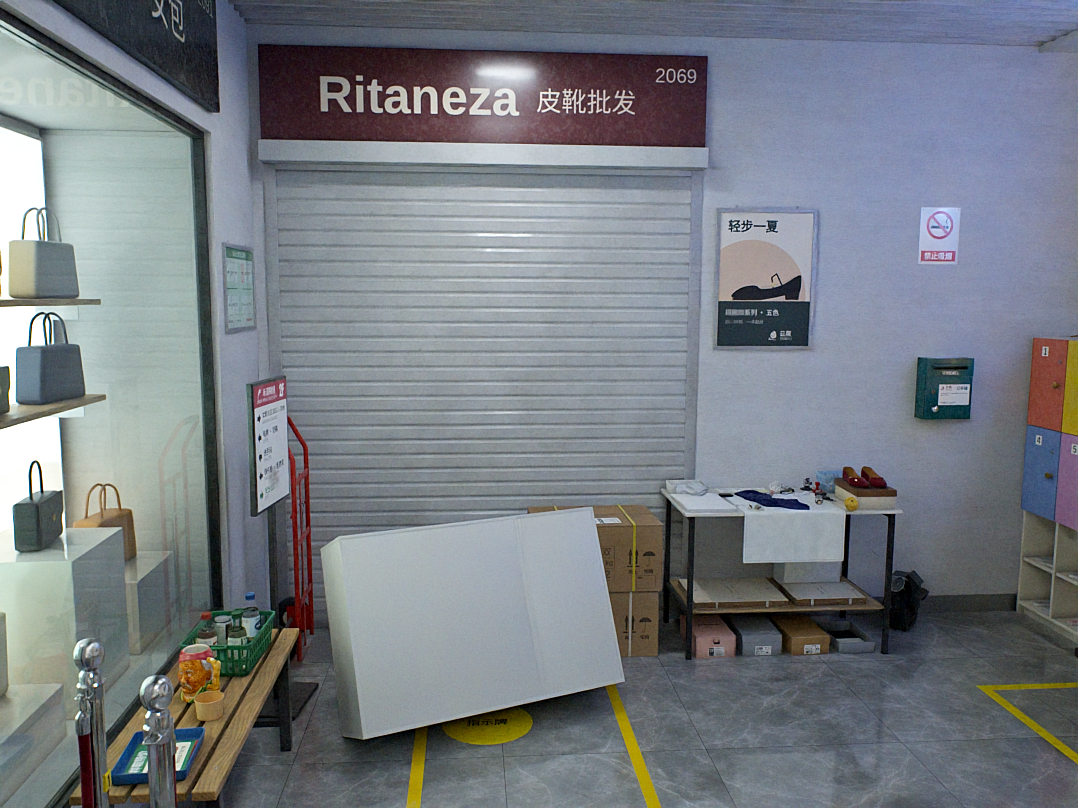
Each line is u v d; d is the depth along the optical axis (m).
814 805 3.163
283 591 4.785
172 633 3.799
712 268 4.758
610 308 4.740
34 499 3.084
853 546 5.019
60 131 3.760
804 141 4.712
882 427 4.945
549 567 3.857
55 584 2.959
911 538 5.041
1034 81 4.769
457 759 3.464
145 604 3.620
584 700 3.975
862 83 4.698
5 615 2.802
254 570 4.530
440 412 4.737
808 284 4.804
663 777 3.342
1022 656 4.487
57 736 2.845
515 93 4.525
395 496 4.772
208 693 2.878
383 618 3.500
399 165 4.544
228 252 4.048
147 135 3.789
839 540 4.382
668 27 4.451
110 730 2.891
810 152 4.722
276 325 4.607
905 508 5.016
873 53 4.683
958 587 5.102
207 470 3.957
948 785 3.297
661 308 4.761
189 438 3.962
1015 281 4.900
